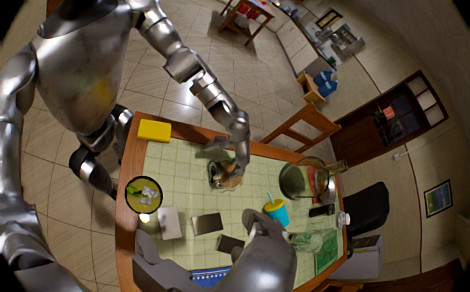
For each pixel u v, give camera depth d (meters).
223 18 2.932
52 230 0.446
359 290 1.055
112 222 0.788
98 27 0.128
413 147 1.533
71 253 0.481
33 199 0.403
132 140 0.437
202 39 2.122
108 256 0.660
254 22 3.977
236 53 2.457
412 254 1.011
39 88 0.099
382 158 2.025
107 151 0.945
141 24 0.223
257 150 0.721
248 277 0.061
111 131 0.407
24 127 0.442
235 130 0.371
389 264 1.276
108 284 0.545
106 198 0.827
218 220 0.483
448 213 0.672
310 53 3.090
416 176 1.412
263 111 2.163
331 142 3.192
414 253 0.986
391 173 1.830
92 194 0.772
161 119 0.522
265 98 2.330
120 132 0.499
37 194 0.447
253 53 2.813
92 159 0.379
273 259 0.074
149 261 0.075
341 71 2.939
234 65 2.257
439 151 1.071
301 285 0.546
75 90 0.152
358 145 2.629
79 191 0.713
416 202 1.305
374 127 2.367
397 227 1.469
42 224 0.396
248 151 0.423
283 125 1.047
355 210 1.149
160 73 1.472
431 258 0.571
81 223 0.638
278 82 2.828
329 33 3.070
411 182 1.473
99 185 0.419
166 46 0.268
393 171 1.805
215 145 0.436
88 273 0.492
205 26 2.354
